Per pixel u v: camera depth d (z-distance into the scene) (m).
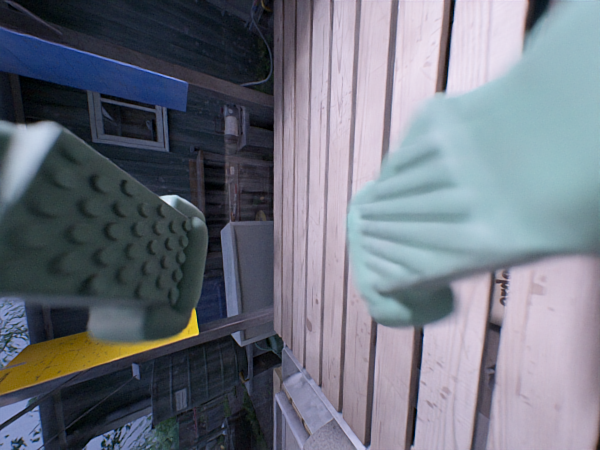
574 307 0.144
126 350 0.281
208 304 1.892
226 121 2.076
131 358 0.456
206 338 0.538
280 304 0.577
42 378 0.237
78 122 1.766
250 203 2.643
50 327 1.639
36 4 1.589
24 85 1.596
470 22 0.186
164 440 15.463
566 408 0.150
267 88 2.383
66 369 0.249
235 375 2.102
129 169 1.974
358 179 0.308
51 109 1.680
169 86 0.284
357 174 0.309
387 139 0.276
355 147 0.310
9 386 0.227
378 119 0.273
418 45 0.226
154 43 1.975
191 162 2.179
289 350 0.552
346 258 0.346
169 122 2.100
